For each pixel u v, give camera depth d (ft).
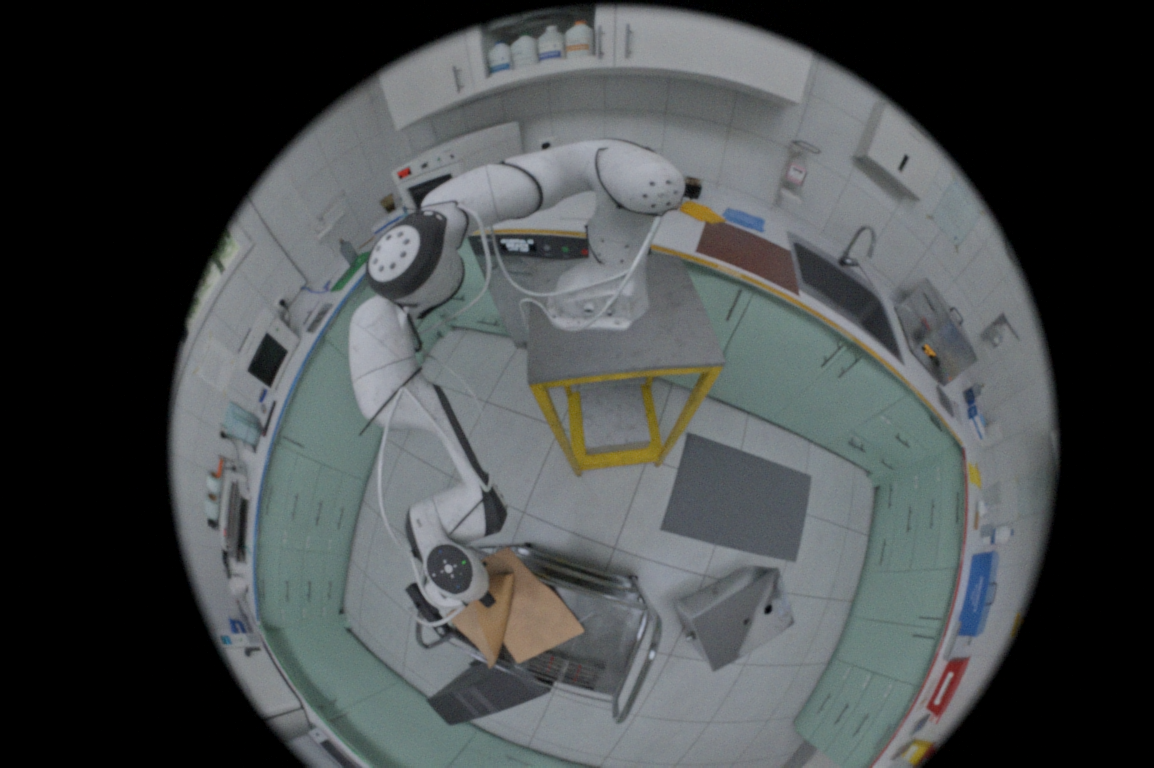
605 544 4.272
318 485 2.871
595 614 2.160
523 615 2.103
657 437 4.256
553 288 1.981
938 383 1.976
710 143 1.828
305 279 1.978
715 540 4.264
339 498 3.456
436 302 1.059
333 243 2.183
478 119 1.604
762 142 1.475
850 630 3.208
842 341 2.317
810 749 2.073
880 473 4.152
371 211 2.560
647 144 2.135
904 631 1.836
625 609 2.177
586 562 4.185
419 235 0.607
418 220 0.590
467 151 1.547
